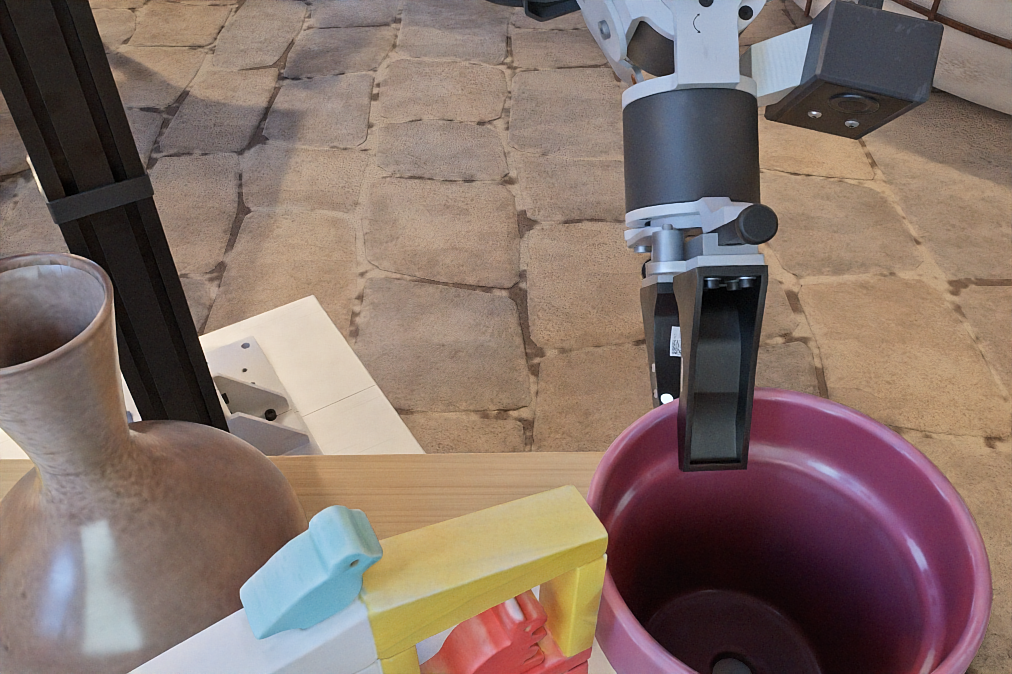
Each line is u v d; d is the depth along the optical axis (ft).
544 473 1.624
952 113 7.196
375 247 5.929
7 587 1.139
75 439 1.026
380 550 0.699
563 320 5.419
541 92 7.433
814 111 1.263
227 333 3.080
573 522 0.825
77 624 1.112
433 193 6.386
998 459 4.651
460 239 5.997
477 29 8.293
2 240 5.994
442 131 6.996
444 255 5.872
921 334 5.328
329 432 2.759
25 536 1.140
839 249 5.925
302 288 5.639
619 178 6.521
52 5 1.641
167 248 2.036
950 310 5.490
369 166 6.660
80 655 1.111
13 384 0.913
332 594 0.699
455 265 5.796
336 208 6.263
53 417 0.980
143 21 8.425
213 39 8.155
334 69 7.734
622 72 1.386
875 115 1.227
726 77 1.133
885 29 1.140
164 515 1.156
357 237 6.034
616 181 6.492
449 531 0.790
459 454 1.656
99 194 1.867
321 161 6.693
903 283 5.673
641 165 1.190
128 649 1.118
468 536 0.790
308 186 6.455
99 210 1.888
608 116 7.158
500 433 4.777
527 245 5.970
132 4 8.697
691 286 1.079
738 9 1.153
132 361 2.171
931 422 4.831
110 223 1.926
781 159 6.700
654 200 1.174
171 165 6.655
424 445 4.718
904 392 4.988
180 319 2.172
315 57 7.890
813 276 5.737
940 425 4.816
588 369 5.122
